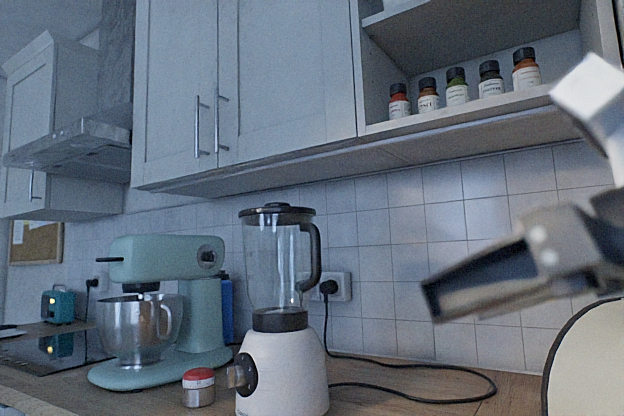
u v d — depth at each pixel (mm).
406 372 886
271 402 609
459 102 719
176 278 974
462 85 723
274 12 928
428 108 764
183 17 1135
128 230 1754
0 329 1618
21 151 1333
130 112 1344
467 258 191
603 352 555
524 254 195
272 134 886
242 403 634
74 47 1699
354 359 1015
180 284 1068
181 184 1136
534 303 238
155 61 1196
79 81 1702
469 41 859
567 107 179
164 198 1637
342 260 1121
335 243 1139
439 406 683
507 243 175
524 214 170
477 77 931
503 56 902
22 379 946
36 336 1515
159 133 1149
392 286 1030
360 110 762
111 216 1845
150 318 866
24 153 1317
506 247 181
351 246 1109
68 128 1145
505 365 864
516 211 879
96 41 2115
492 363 879
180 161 1067
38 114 1670
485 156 927
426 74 1004
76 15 2004
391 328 1021
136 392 817
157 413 701
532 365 835
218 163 979
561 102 181
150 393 809
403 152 894
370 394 757
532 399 697
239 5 1001
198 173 1031
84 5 1929
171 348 1063
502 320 875
